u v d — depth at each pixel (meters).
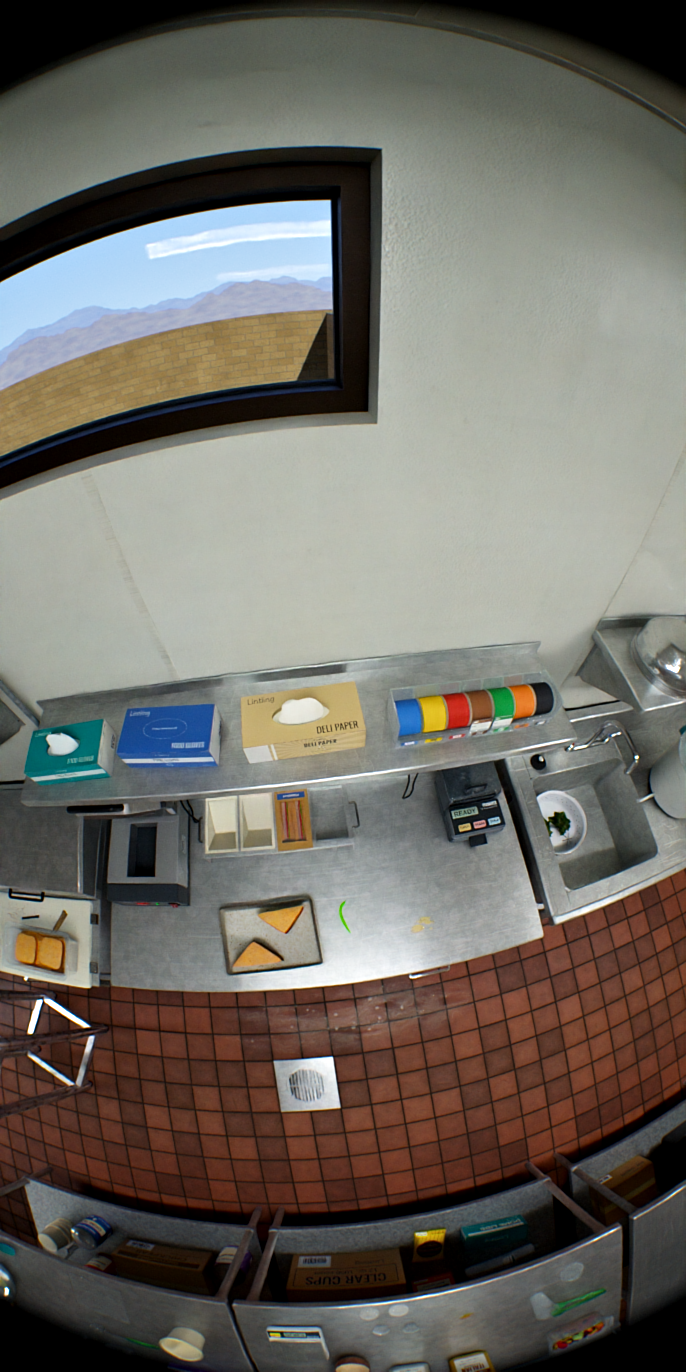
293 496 0.652
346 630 0.944
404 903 1.221
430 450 0.607
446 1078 1.408
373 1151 1.164
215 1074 1.419
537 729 0.941
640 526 0.756
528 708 0.901
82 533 0.620
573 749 1.421
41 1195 0.575
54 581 0.685
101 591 0.735
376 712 0.979
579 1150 0.998
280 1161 1.120
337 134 0.176
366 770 0.889
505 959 1.779
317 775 0.883
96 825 1.300
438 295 0.389
